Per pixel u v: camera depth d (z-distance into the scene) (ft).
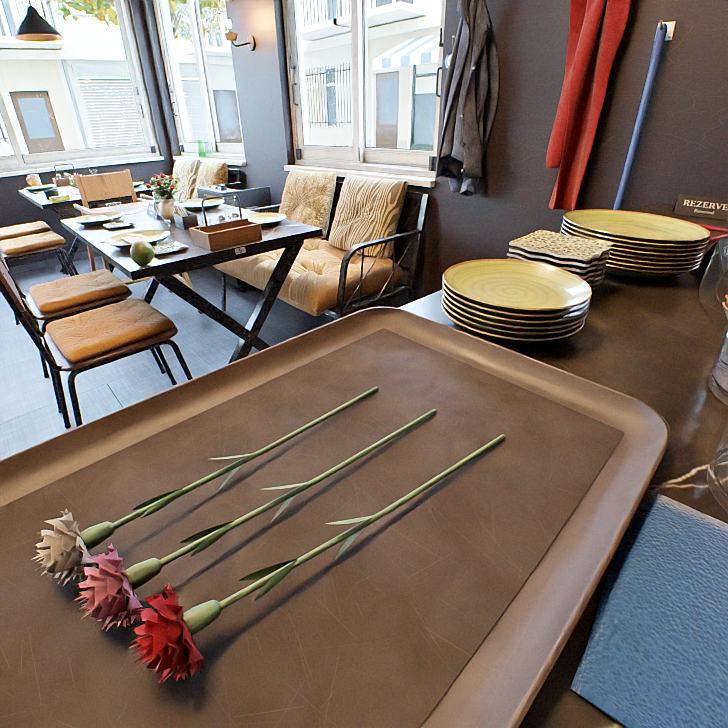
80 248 12.738
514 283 1.655
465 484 0.902
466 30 4.845
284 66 8.189
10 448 5.228
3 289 3.597
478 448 1.000
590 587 0.635
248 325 5.397
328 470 0.942
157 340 4.742
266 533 0.796
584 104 4.559
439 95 6.184
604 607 0.665
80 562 0.660
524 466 0.946
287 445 1.015
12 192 10.989
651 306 1.796
